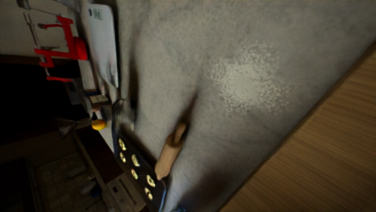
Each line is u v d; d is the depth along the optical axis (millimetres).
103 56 367
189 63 201
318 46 109
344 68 104
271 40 128
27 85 3702
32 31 389
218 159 218
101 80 486
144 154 418
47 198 1705
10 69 3495
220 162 217
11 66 3482
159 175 299
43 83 3946
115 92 430
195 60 192
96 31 351
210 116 204
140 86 316
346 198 112
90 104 425
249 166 184
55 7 1317
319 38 108
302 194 134
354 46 98
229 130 188
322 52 109
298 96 127
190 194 306
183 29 191
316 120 111
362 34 94
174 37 206
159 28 221
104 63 377
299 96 127
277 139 150
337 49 103
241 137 179
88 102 421
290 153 130
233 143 190
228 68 163
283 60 127
